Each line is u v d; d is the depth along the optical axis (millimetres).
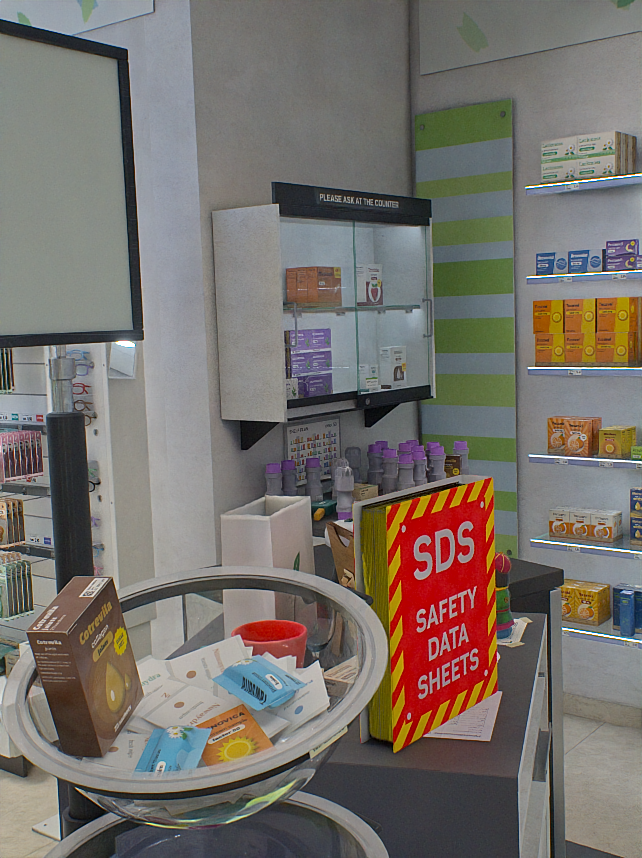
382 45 4031
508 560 1763
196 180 3290
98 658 902
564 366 3677
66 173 1049
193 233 3322
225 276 3327
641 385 3750
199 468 3418
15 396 3917
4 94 991
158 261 3430
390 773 1288
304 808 1087
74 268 1061
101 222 1086
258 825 1341
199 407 3388
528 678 1575
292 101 3627
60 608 894
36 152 1021
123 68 1095
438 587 1386
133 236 1114
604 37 3694
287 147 3616
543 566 2480
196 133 3272
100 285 1088
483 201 4025
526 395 4026
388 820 1296
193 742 884
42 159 1026
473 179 4041
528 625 1834
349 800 1306
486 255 4041
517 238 3979
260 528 1620
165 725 954
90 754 906
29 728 3666
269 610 1625
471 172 4043
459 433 4198
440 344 4207
